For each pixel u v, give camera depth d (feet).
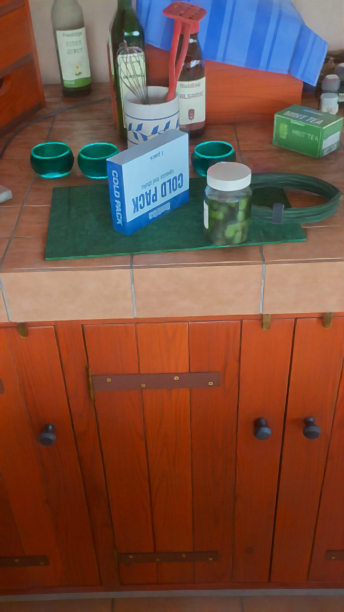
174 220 3.425
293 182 3.633
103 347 3.606
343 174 3.802
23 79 4.589
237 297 3.202
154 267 3.103
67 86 4.991
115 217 3.314
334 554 4.848
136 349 3.617
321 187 3.540
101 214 3.515
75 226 3.416
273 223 3.344
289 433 4.045
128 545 4.811
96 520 4.615
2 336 3.556
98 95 5.084
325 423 3.986
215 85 4.346
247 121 4.497
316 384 3.779
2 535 4.724
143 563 4.957
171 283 3.149
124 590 5.190
